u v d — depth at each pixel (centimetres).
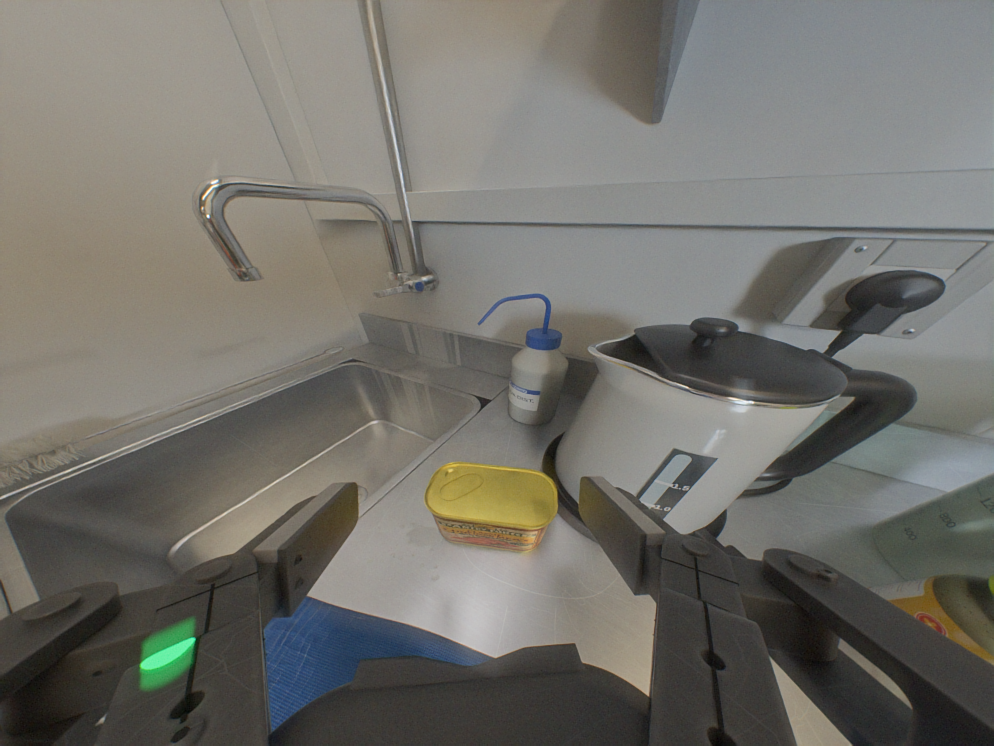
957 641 15.1
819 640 5.1
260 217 43.7
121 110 30.4
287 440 51.4
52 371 33.3
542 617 20.2
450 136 31.3
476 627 19.7
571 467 25.0
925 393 26.9
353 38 29.5
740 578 5.7
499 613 20.4
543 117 26.7
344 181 41.6
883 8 16.5
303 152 39.2
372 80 31.3
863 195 20.0
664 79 19.7
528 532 20.0
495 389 47.5
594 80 23.6
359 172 39.4
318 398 53.4
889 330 22.0
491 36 24.8
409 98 30.8
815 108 19.7
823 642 5.1
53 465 31.1
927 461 29.1
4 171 26.6
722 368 14.7
